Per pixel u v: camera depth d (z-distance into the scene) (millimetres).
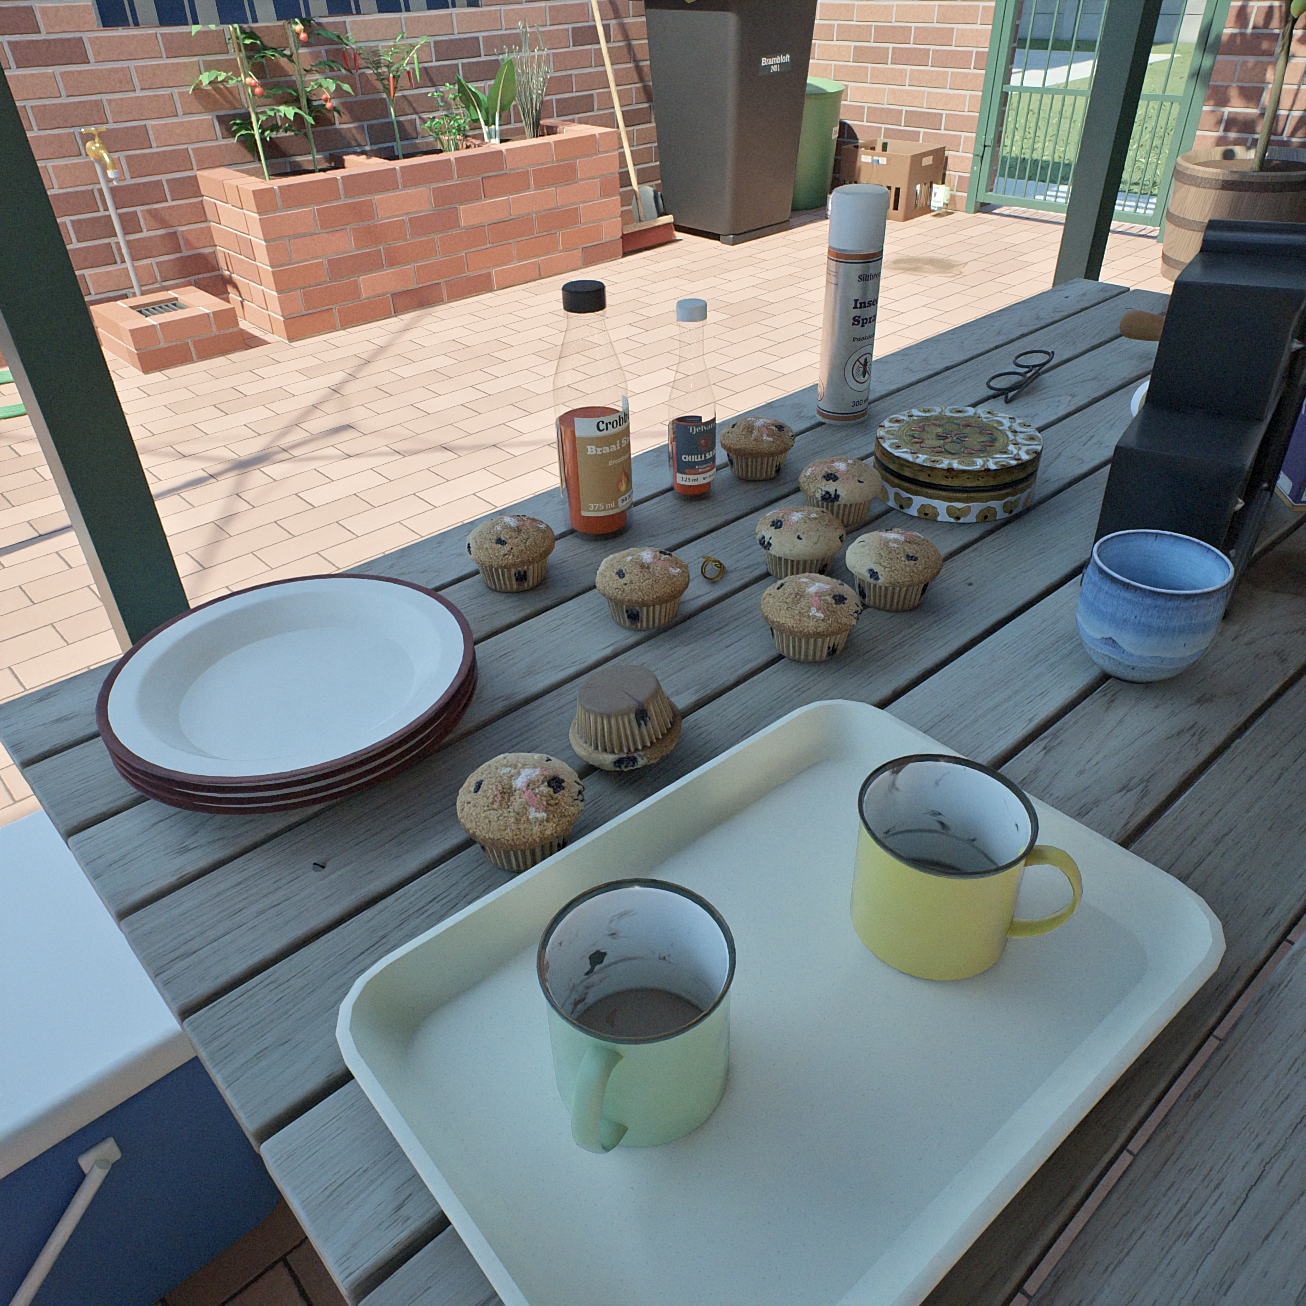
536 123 4410
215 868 619
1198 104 4206
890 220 5046
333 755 616
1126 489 801
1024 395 1182
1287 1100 476
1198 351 816
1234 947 545
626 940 500
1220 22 4052
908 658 765
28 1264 967
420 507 2650
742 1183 445
